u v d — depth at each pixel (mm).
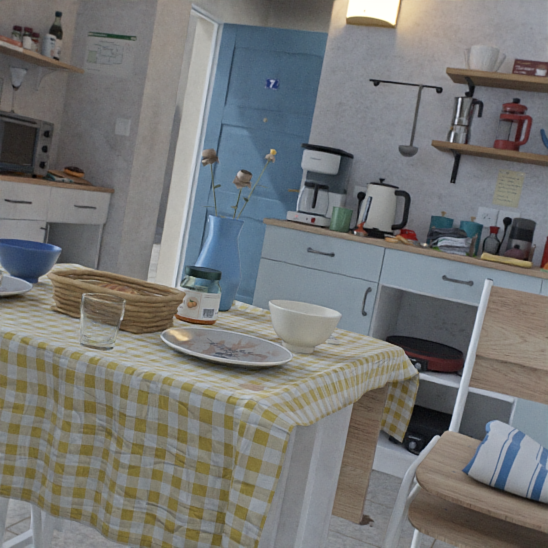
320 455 1495
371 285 2911
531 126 3086
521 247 2957
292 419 912
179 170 5592
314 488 1503
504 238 3145
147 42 3769
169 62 3943
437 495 1423
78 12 3922
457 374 2981
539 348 1794
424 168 3262
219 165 5373
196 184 5506
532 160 2927
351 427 1556
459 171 3205
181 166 5584
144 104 3817
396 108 3298
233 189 5346
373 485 2817
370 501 2658
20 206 3264
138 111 3806
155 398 949
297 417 944
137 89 3803
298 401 987
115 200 3882
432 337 3261
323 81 3422
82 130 3943
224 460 932
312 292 3006
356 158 3377
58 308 1254
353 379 1208
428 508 1500
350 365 1215
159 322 1241
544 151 3070
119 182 3868
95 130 3912
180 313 1374
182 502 952
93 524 1008
